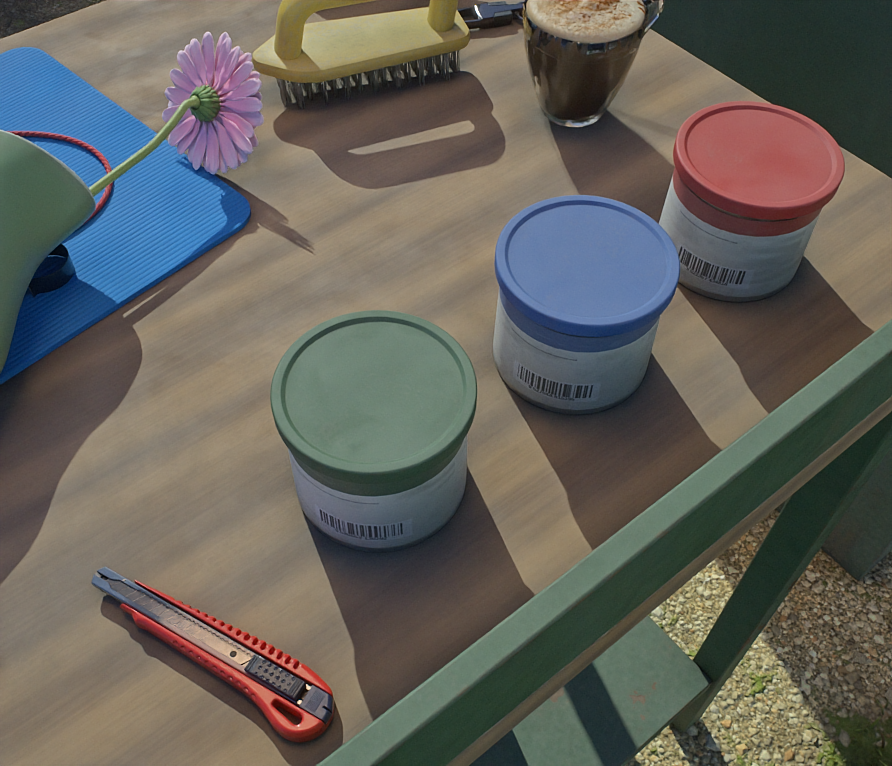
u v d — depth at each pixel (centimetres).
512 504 50.5
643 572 42.7
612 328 47.6
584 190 65.6
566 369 50.9
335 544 49.0
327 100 70.8
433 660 45.3
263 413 53.9
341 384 45.1
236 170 66.4
